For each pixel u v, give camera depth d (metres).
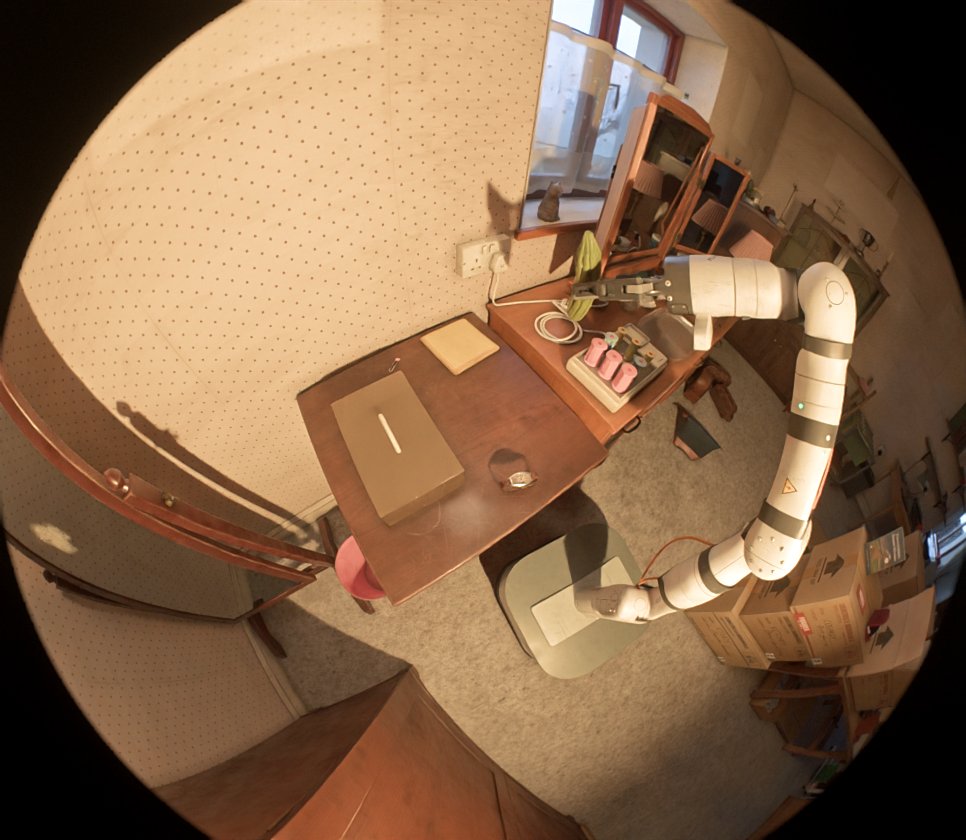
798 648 0.473
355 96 0.234
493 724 0.809
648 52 0.398
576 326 0.781
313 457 0.898
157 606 0.357
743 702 0.731
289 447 0.787
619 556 0.914
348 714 0.533
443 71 0.252
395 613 1.025
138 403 0.334
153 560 0.305
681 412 1.620
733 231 0.891
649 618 0.525
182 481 0.547
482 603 1.075
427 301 0.723
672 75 0.431
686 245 0.963
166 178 0.135
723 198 0.718
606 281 0.298
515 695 0.882
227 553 0.455
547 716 0.831
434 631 1.003
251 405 0.590
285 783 0.151
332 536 1.152
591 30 0.276
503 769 0.685
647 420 1.567
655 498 1.337
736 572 0.334
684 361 0.797
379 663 0.910
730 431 1.585
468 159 0.451
